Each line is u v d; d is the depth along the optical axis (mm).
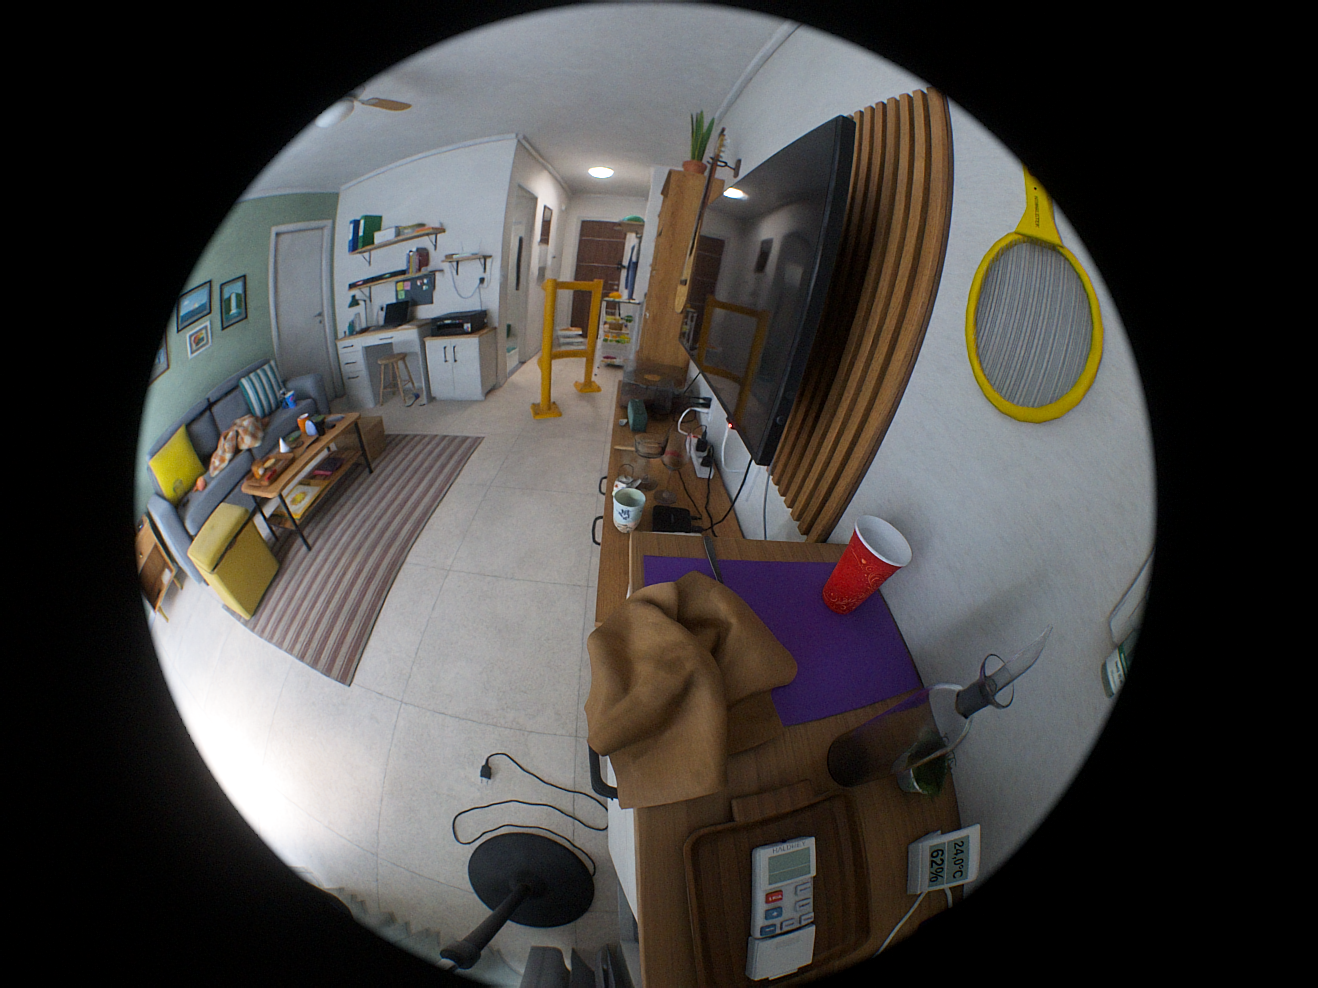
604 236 3927
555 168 2268
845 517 490
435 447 1934
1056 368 108
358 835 317
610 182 2840
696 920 85
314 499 1134
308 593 916
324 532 1193
